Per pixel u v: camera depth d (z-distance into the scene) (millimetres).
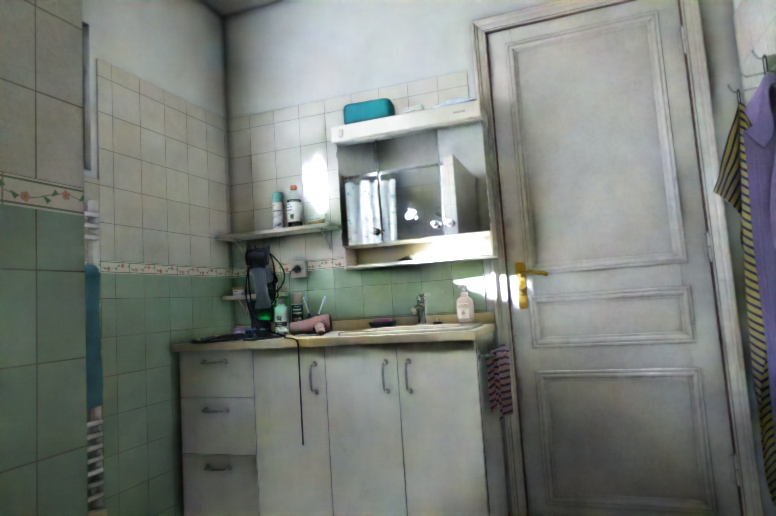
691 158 2220
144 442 2245
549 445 2331
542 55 2461
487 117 2500
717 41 2217
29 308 865
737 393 2097
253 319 2585
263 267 2289
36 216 891
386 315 2611
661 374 2200
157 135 2484
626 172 2308
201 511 2354
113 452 2098
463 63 2575
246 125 2958
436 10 2639
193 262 2632
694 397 2160
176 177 2576
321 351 2213
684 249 2201
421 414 2054
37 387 865
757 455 2074
